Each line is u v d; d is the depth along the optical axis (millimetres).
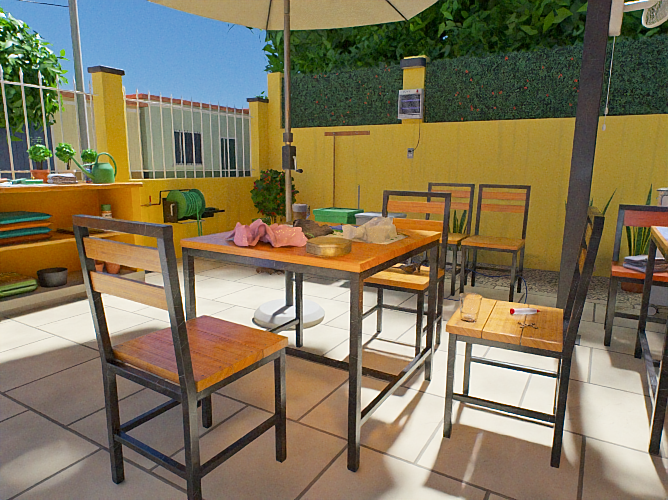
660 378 1579
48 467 1521
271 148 5990
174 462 1276
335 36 7097
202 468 1252
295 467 1534
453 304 3355
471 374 2232
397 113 5046
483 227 4744
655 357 2455
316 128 5592
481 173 4670
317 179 5699
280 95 5798
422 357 2023
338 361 1962
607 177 4112
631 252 3819
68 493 1402
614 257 2785
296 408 1904
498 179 4594
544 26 4862
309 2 3374
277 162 5975
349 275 1403
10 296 3099
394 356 2432
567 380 1482
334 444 1662
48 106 11567
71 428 1744
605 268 4231
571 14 4694
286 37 2694
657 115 3858
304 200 5849
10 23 10757
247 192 5751
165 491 1415
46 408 1884
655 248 2324
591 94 2414
